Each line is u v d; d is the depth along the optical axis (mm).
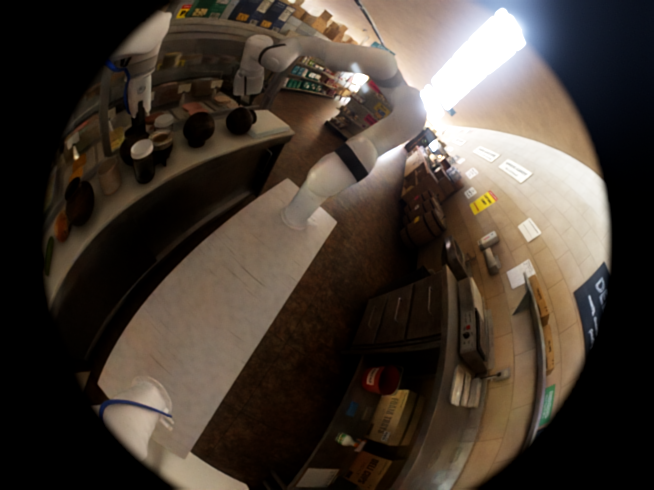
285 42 243
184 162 442
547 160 770
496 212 1544
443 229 2149
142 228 481
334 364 1195
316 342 1217
